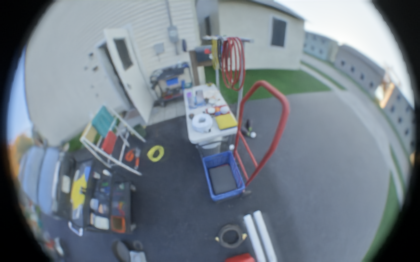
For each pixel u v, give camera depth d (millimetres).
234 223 948
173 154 1615
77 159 1605
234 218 986
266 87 383
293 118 1888
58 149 806
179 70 1913
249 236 821
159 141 1807
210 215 1035
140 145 1782
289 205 957
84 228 233
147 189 1258
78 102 1732
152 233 866
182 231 913
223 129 854
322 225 610
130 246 677
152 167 1485
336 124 1638
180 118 2149
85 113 2092
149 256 639
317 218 710
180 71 1934
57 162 669
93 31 802
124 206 931
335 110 1973
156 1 1011
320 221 662
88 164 657
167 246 772
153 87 2004
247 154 1509
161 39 1717
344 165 1009
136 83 1844
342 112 1897
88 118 2258
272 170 1301
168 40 1783
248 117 1998
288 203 976
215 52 826
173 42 1855
